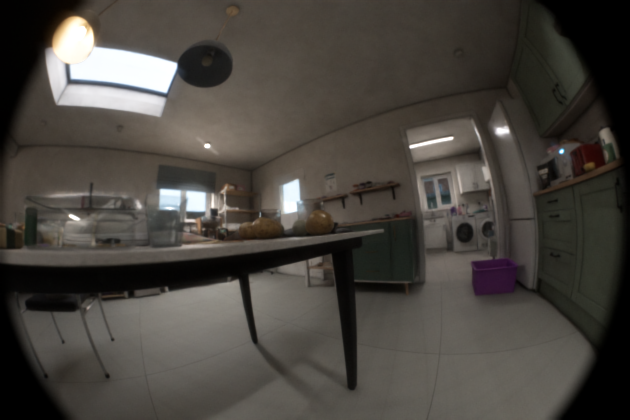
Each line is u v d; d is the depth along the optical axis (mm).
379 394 523
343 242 545
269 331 1253
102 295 1169
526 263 822
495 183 1367
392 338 976
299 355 928
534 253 723
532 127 639
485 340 580
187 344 913
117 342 601
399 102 1984
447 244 3842
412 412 362
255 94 1763
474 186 3149
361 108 2192
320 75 1569
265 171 3943
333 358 873
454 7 408
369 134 2432
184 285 2526
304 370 778
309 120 2468
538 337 289
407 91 1734
